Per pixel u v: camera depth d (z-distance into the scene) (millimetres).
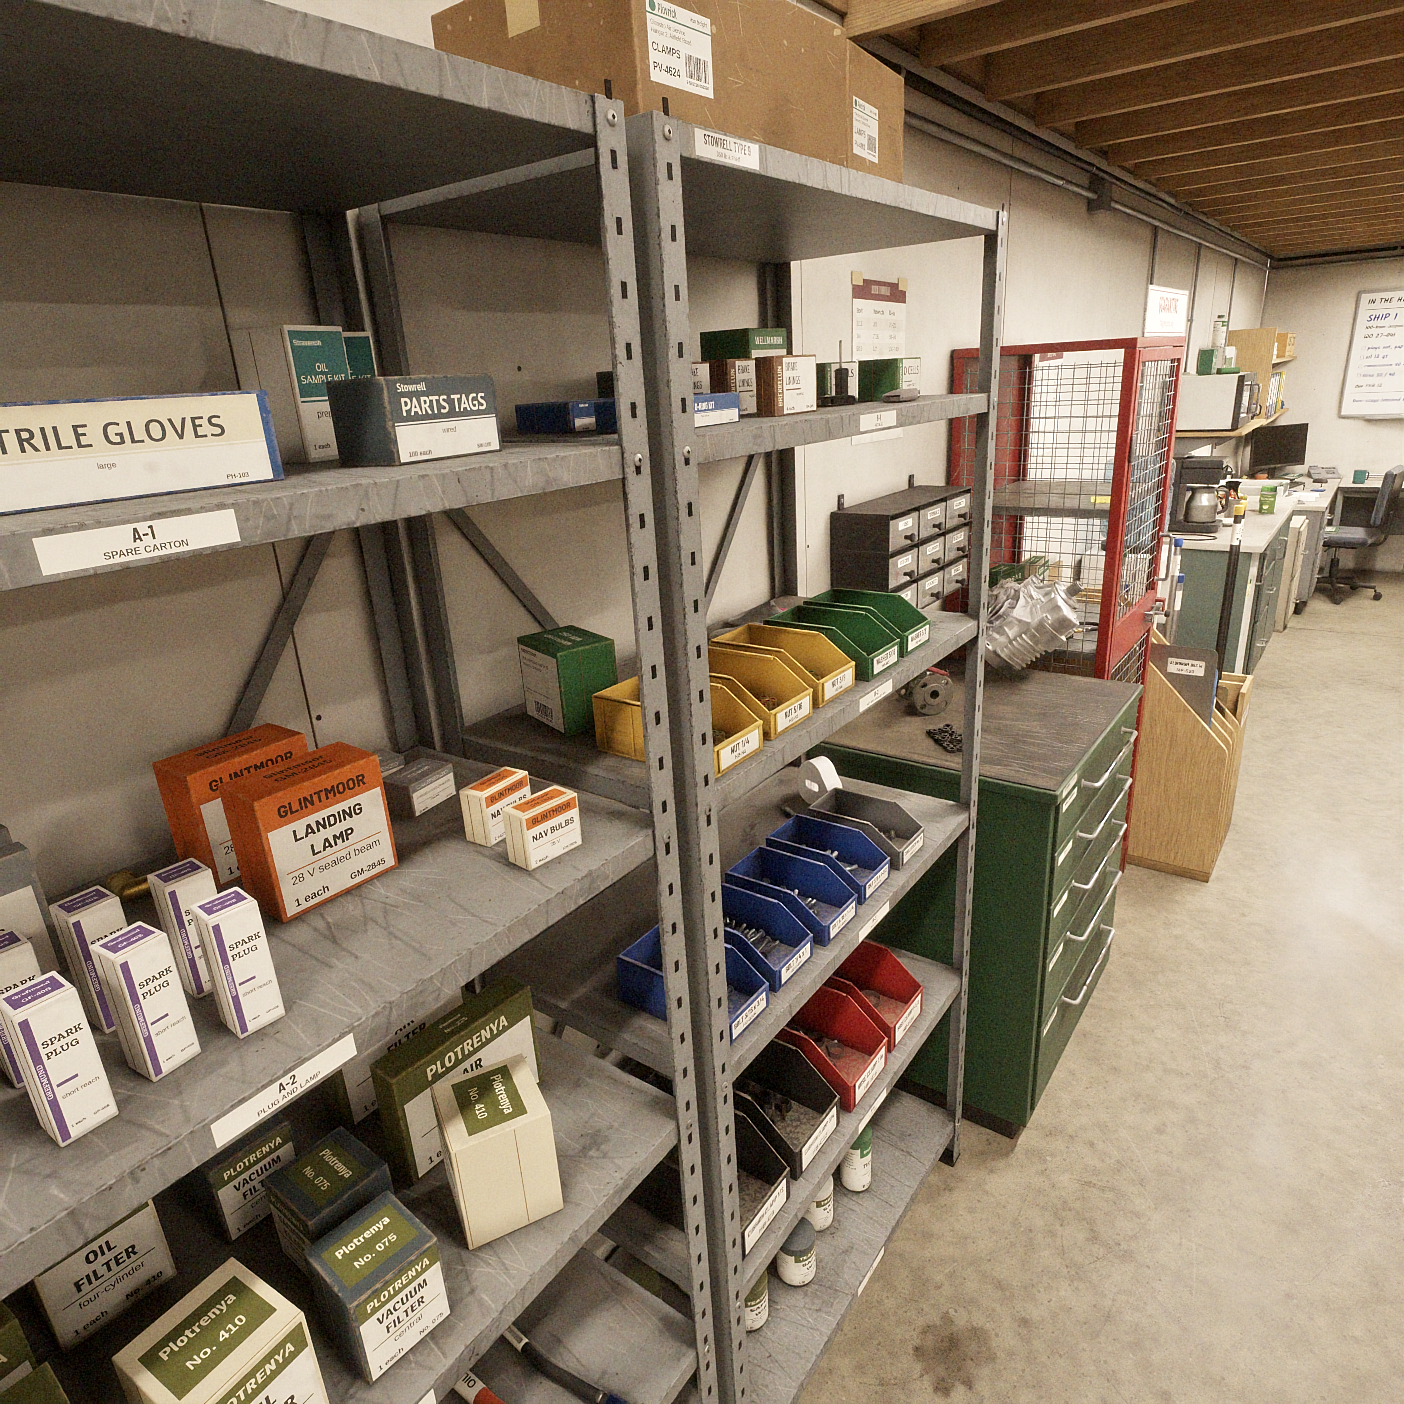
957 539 2371
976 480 1654
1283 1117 2217
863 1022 1739
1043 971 2034
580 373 1409
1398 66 2454
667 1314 1300
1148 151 3169
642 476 869
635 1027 1281
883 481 2310
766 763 1151
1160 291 2340
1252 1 1980
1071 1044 2491
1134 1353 1715
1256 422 5024
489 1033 1099
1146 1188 2051
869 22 1807
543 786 1102
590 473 818
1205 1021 2547
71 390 876
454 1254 961
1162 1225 1962
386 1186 956
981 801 1960
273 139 717
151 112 634
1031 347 2387
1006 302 2792
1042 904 1949
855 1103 1632
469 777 1139
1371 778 3886
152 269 915
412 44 617
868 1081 1669
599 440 961
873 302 2117
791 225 1297
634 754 1157
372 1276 832
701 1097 1193
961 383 2521
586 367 1418
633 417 846
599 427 1051
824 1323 1680
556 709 1251
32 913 763
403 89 618
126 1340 892
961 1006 1989
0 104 599
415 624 1179
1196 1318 1771
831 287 1963
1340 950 2808
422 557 1194
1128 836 3248
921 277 2302
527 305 1305
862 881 1602
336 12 1023
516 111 693
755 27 994
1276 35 1977
